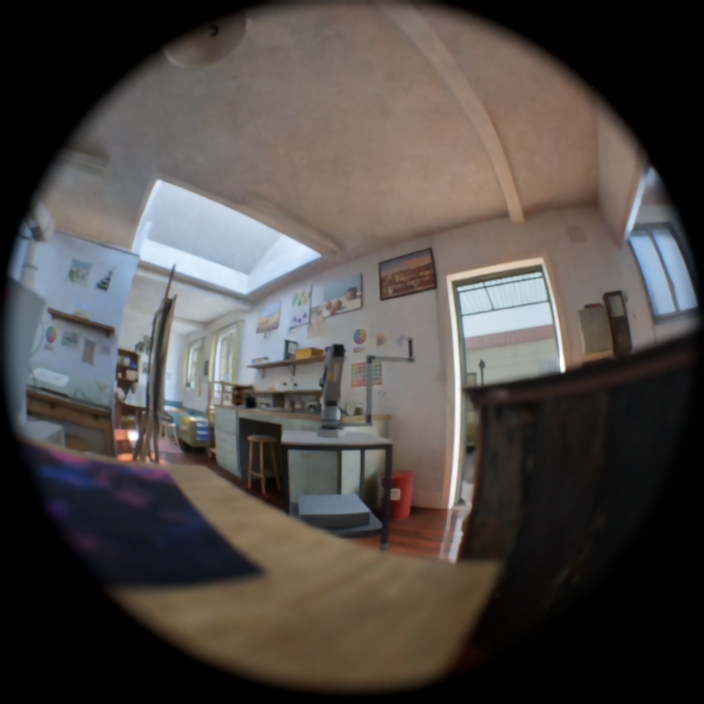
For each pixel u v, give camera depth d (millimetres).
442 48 461
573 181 1195
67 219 1079
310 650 71
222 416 3074
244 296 4192
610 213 1042
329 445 1312
